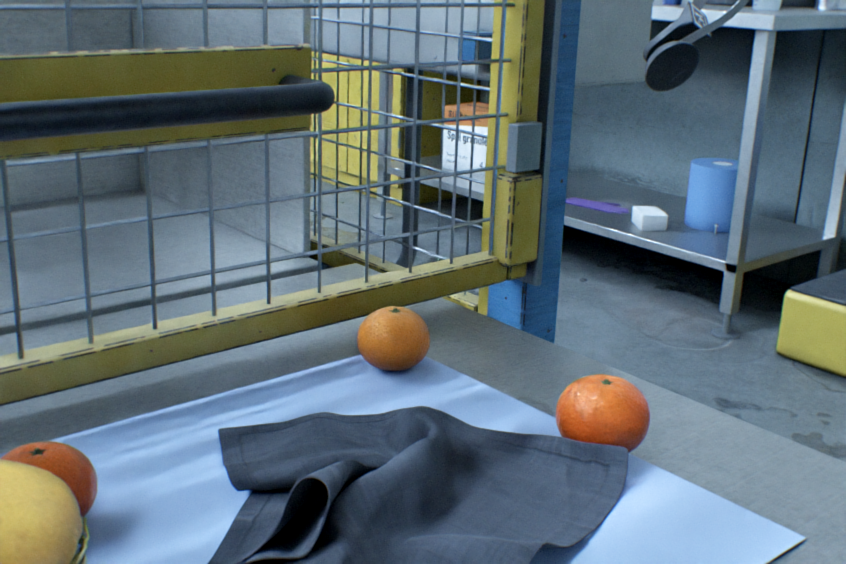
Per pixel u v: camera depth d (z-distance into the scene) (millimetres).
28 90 586
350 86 4351
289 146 992
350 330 825
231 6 671
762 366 2724
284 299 761
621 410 602
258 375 732
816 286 2756
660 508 572
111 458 603
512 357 782
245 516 544
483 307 1007
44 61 588
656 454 638
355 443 627
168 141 653
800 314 2720
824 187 3290
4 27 1112
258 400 687
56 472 507
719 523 559
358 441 630
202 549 516
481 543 503
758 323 3048
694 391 2549
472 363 768
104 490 568
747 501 587
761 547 538
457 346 800
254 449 617
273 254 1018
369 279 814
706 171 3154
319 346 789
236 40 1032
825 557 534
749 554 531
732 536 547
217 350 718
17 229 1070
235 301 881
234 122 680
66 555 365
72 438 625
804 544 545
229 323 719
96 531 529
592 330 2938
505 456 621
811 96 3270
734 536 547
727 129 3523
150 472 589
